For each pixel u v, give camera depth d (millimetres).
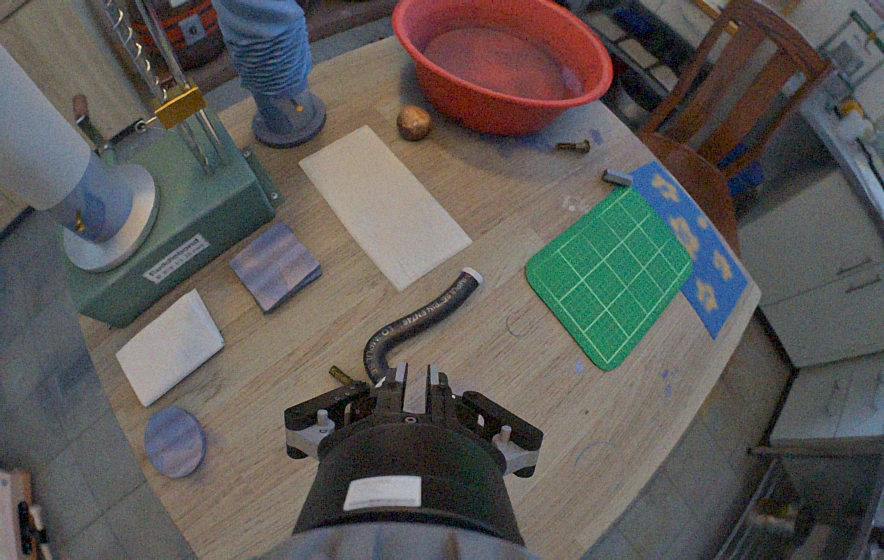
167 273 333
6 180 148
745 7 618
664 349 433
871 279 810
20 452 783
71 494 800
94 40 793
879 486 528
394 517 76
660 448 390
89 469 852
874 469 691
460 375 386
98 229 253
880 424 677
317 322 380
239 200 337
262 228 404
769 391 1352
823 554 814
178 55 1185
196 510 295
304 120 434
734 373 1347
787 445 1075
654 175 531
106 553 765
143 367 319
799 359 1264
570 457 373
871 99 762
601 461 376
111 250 270
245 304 373
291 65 334
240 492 311
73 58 766
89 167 216
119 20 142
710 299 472
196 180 320
